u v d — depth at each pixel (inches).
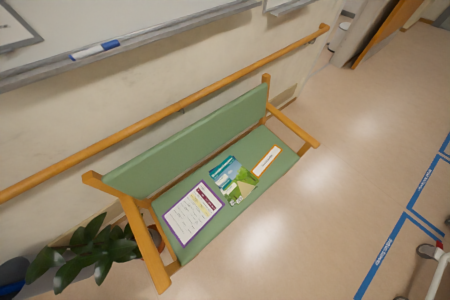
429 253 42.92
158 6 19.22
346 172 59.72
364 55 85.83
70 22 15.64
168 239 32.34
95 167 29.87
